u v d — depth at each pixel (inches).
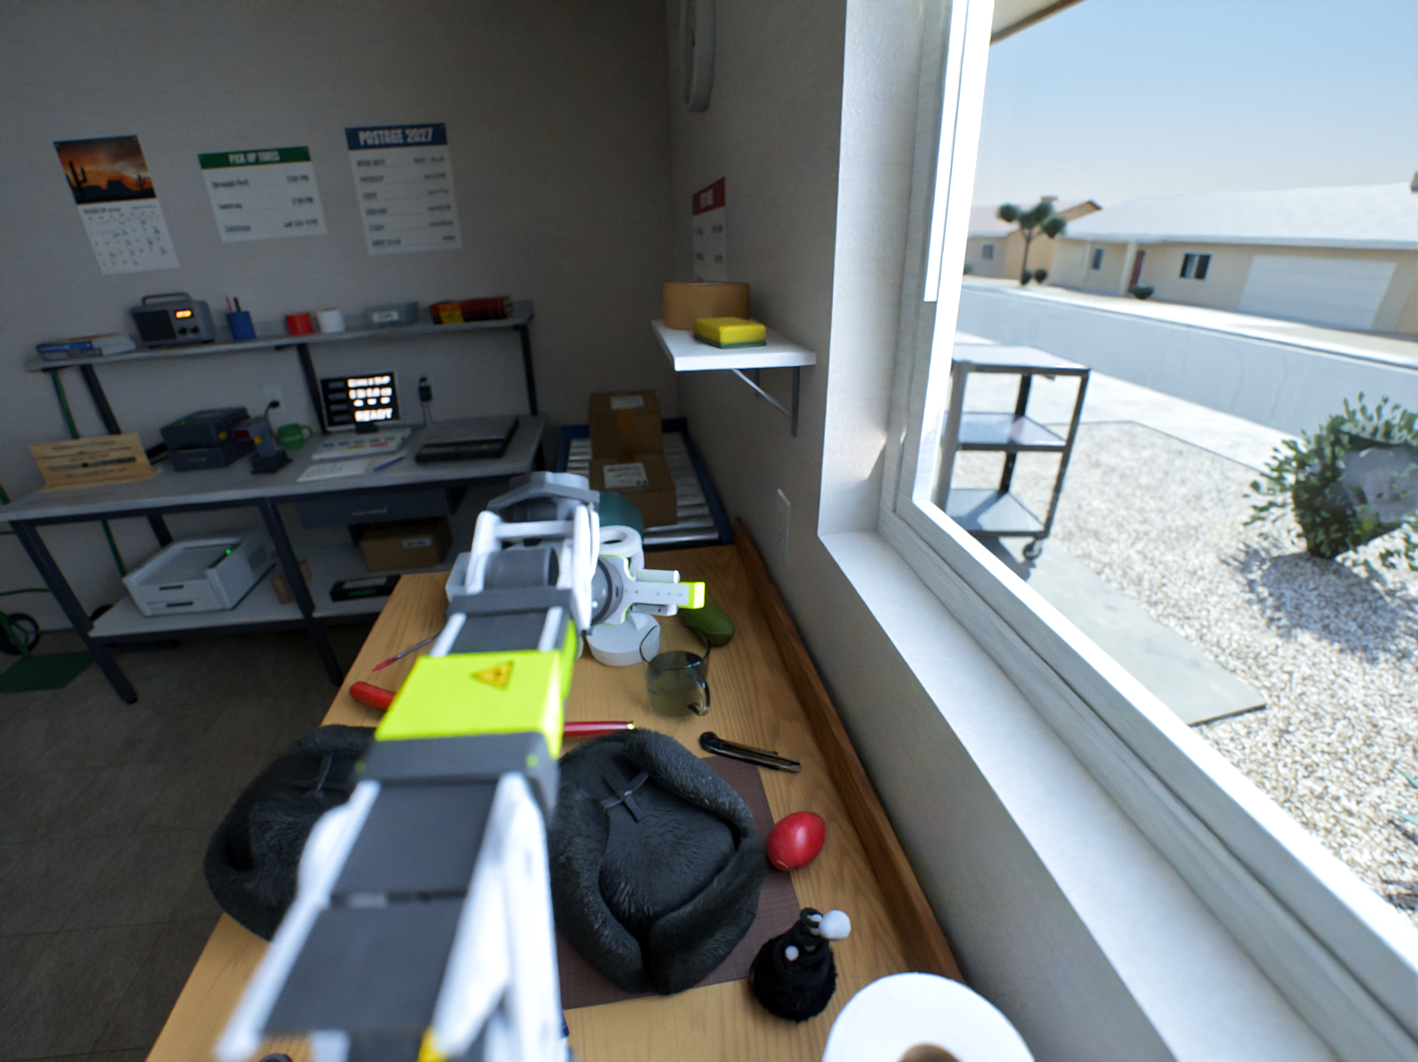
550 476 16.55
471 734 8.63
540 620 12.14
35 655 88.80
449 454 73.95
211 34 64.15
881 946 21.67
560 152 79.03
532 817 7.89
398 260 81.33
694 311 36.55
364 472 72.45
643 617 40.05
